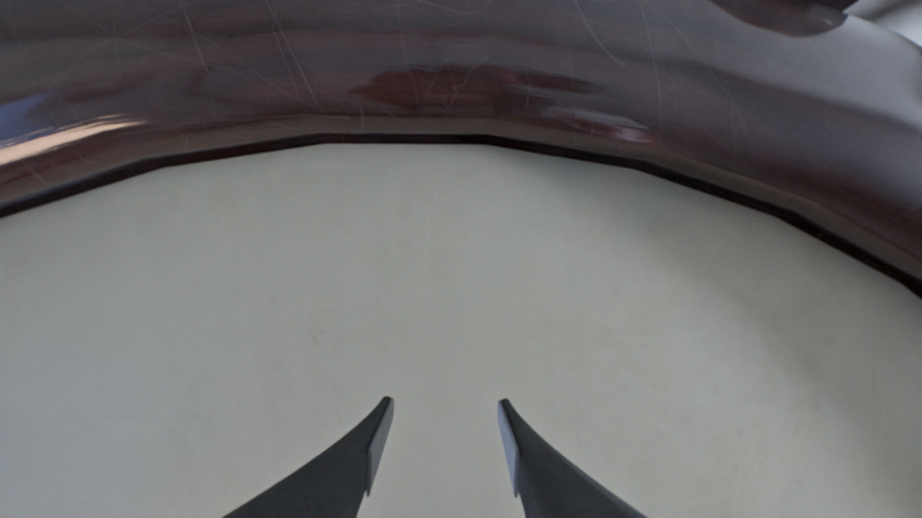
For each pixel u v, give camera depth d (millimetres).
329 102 149
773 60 147
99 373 171
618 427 184
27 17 133
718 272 185
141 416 173
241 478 175
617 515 75
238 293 174
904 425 191
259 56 140
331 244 176
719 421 187
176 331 173
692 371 185
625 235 183
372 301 177
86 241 170
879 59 151
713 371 186
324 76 145
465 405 180
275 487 81
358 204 176
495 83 149
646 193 183
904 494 192
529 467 95
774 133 152
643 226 183
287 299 175
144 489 173
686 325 185
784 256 187
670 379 185
